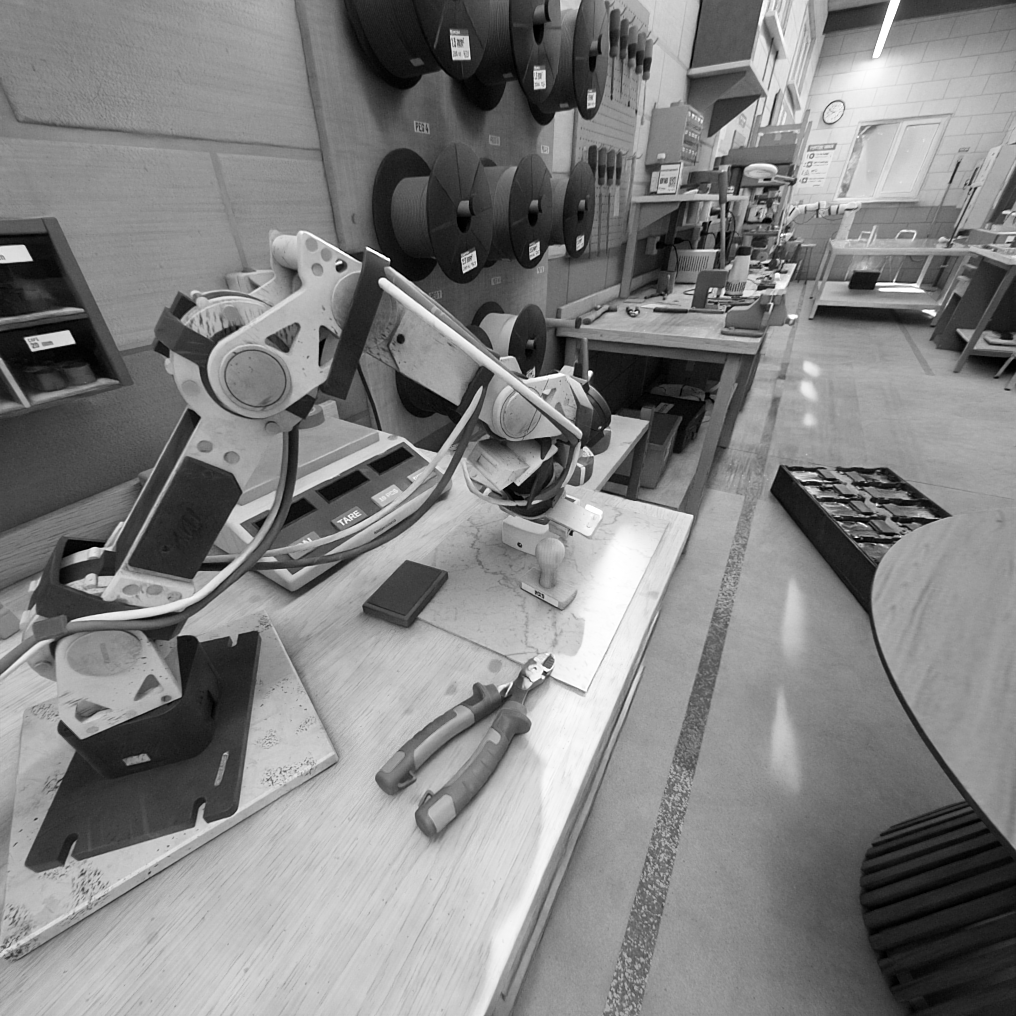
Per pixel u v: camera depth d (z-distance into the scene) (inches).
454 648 18.52
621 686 16.88
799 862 42.26
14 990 10.58
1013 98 264.53
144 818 12.64
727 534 84.38
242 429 10.99
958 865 33.11
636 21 62.89
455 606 20.31
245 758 14.33
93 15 20.08
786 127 160.93
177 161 24.12
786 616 67.33
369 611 19.85
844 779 48.19
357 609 20.50
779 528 85.48
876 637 25.98
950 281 229.23
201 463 10.78
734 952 37.31
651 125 79.30
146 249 24.04
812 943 37.63
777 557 78.53
